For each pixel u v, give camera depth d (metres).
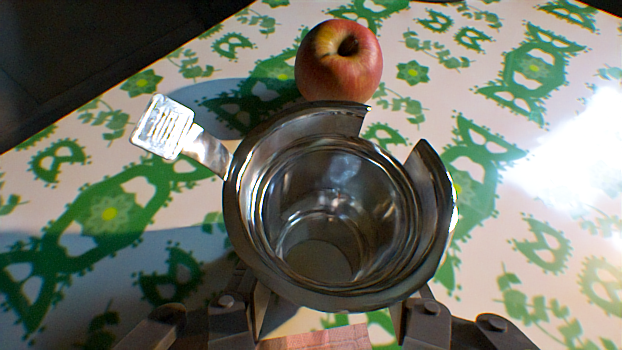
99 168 0.201
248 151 0.109
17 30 0.847
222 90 0.240
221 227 0.185
